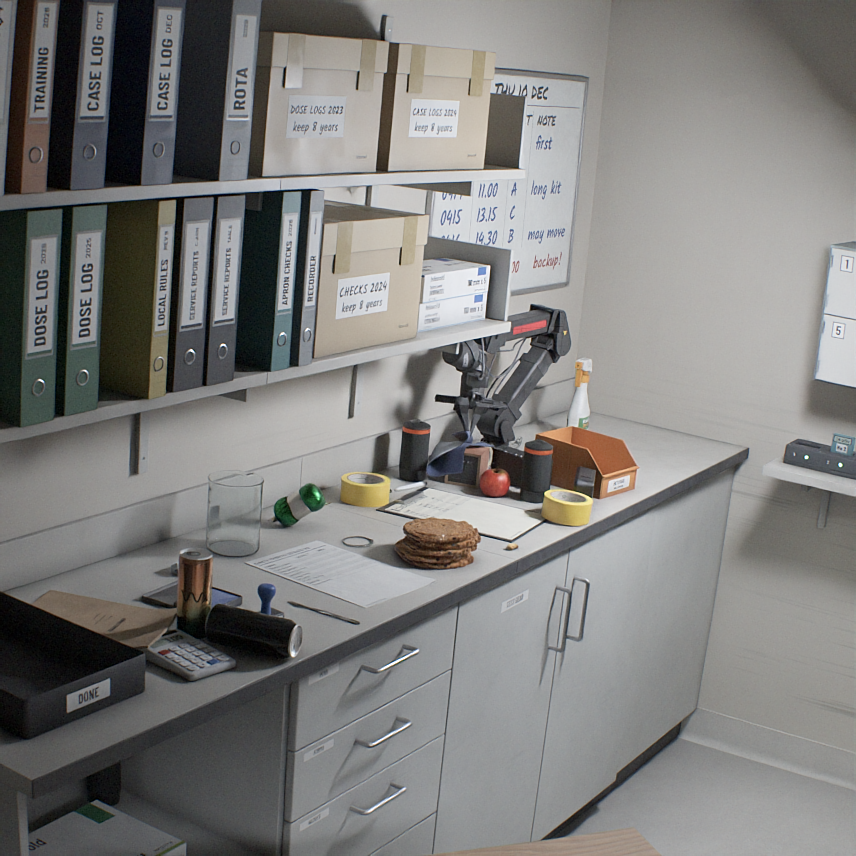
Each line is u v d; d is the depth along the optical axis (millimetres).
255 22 2344
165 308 2312
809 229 3826
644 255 4108
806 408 3915
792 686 4062
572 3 3841
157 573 2706
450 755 2927
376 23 3134
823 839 3686
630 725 3802
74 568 2681
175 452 2885
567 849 2104
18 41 1969
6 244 2057
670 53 3956
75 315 2155
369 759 2659
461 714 2928
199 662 2303
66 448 2624
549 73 3779
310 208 2578
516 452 3469
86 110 2077
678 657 3998
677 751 4173
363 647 2534
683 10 3911
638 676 3769
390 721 2694
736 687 4161
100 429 2690
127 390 2348
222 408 2980
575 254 4144
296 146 2549
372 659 2595
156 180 2238
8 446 2500
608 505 3379
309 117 2561
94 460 2693
